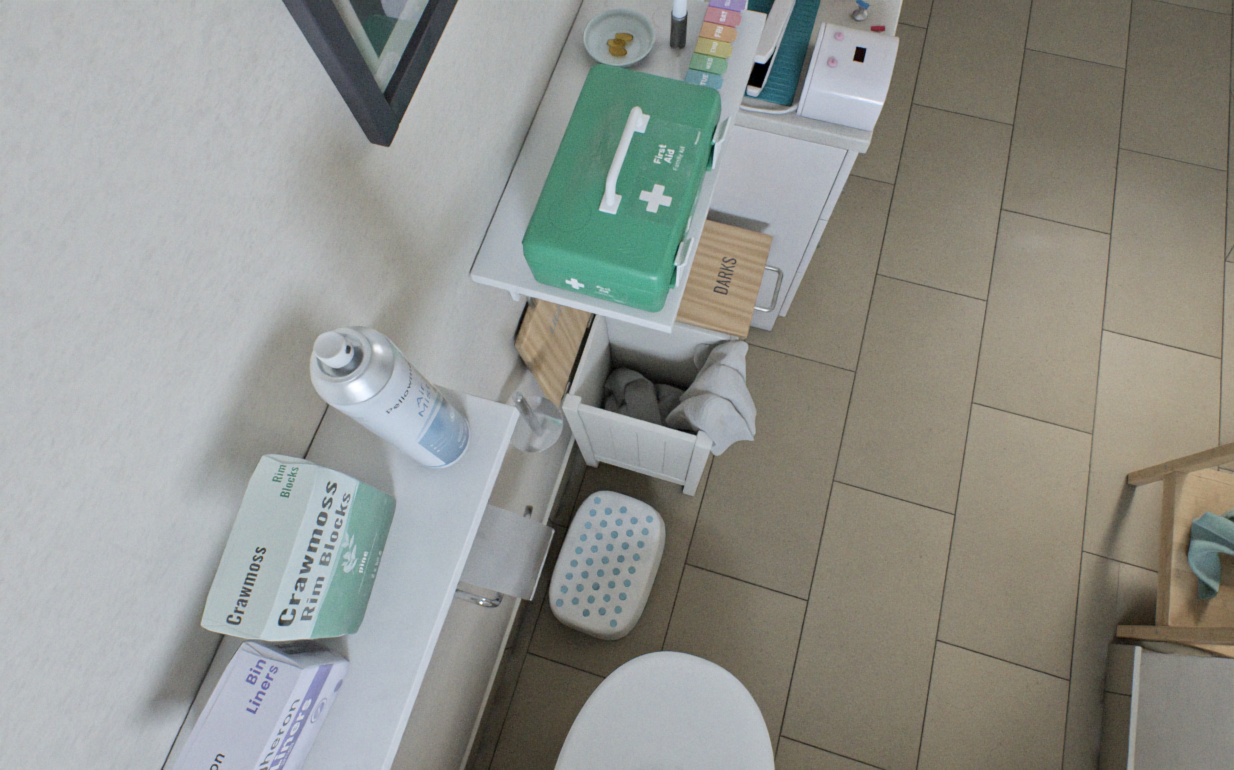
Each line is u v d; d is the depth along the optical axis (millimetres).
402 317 659
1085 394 1790
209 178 388
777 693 1582
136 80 330
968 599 1636
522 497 1353
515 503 1310
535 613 1654
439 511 539
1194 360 1811
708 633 1628
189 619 474
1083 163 2015
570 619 1523
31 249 303
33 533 341
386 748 486
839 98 1078
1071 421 1768
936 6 2219
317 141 470
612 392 1609
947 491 1720
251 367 466
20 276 301
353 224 538
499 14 687
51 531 351
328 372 382
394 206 590
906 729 1551
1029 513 1697
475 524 541
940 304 1883
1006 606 1629
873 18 1194
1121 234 1936
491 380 972
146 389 385
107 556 390
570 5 877
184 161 369
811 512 1712
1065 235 1940
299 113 445
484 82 696
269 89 414
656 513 1602
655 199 711
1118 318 1855
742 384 1293
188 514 445
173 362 399
